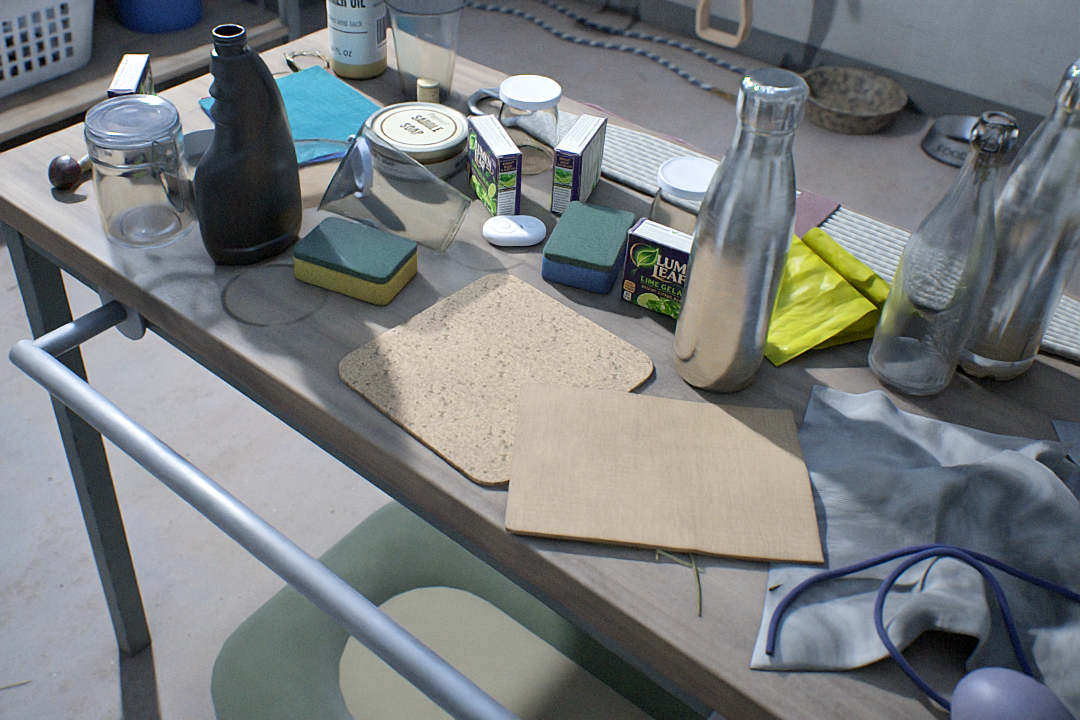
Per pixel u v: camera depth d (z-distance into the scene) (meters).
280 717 1.375
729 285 0.773
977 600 0.645
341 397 0.822
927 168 2.787
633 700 1.449
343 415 0.806
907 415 0.824
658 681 0.722
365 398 0.819
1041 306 0.808
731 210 0.745
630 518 0.724
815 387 0.848
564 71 3.194
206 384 2.022
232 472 1.843
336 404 0.815
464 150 1.099
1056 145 0.749
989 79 2.880
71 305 2.203
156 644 1.567
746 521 0.726
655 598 0.680
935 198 2.666
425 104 1.139
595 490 0.744
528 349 0.870
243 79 0.861
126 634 1.514
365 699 1.440
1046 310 0.813
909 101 3.046
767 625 0.664
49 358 0.943
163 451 0.855
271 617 1.494
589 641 1.492
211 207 0.909
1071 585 0.674
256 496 1.801
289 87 1.235
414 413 0.804
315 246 0.930
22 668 1.531
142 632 1.540
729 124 2.952
